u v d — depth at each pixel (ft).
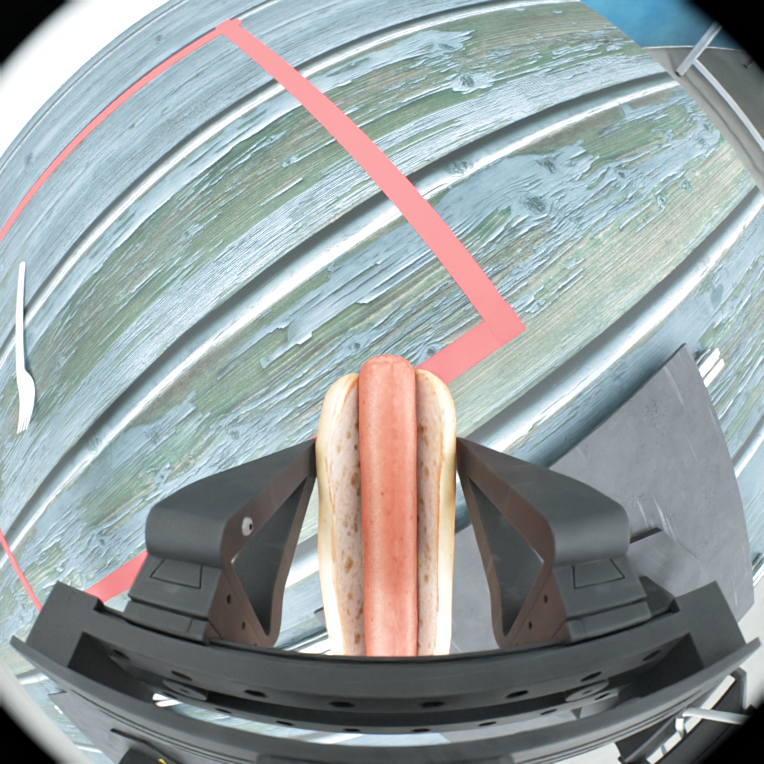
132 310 1.007
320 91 0.982
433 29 0.964
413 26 0.968
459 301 0.953
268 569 0.327
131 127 1.027
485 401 0.947
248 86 0.998
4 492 1.053
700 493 0.819
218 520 0.233
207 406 0.988
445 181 0.958
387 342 0.962
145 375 1.001
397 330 0.961
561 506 0.246
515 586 0.308
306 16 0.994
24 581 1.048
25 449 1.040
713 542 0.810
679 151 0.907
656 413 0.834
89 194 1.032
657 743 0.370
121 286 1.012
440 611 0.391
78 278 1.026
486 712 0.192
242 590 0.248
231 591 0.230
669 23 2.750
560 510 0.240
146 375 1.001
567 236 0.937
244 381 0.982
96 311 1.017
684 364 0.829
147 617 0.179
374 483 0.396
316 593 0.967
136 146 1.022
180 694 0.191
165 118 1.017
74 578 1.023
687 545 0.818
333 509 0.412
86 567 1.017
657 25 2.873
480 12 0.954
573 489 0.272
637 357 0.922
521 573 0.318
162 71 1.027
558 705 0.185
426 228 0.958
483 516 0.373
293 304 0.977
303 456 0.403
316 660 0.182
